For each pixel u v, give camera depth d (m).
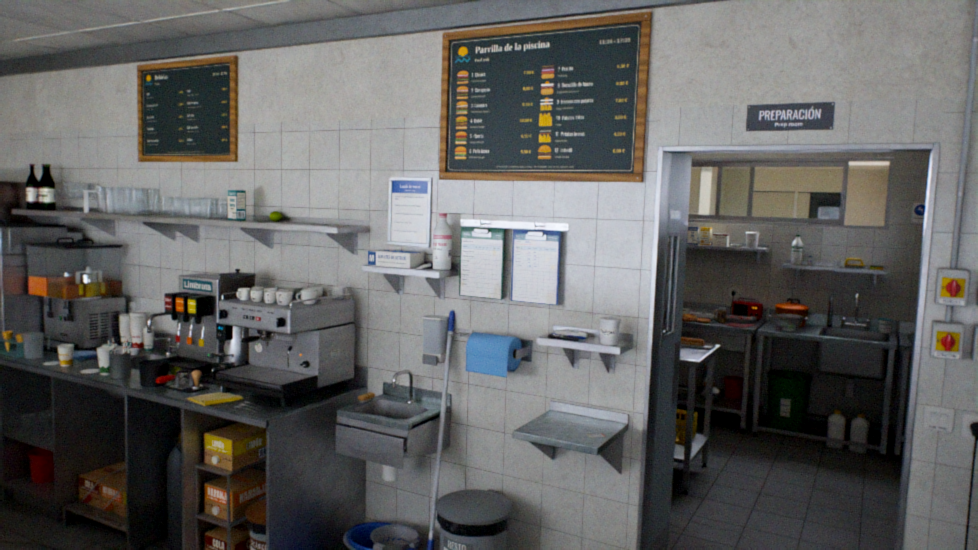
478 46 3.220
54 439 3.892
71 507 3.940
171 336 4.379
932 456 2.496
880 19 2.479
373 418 3.219
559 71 3.043
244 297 3.453
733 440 5.862
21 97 4.983
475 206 3.302
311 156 3.755
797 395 5.947
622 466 3.049
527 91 3.121
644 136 2.887
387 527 3.459
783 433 5.876
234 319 3.380
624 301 2.992
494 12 3.131
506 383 3.291
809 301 6.326
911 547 2.548
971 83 2.341
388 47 3.473
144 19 3.741
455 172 3.313
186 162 4.219
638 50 2.874
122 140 4.487
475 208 3.303
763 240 6.473
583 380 3.106
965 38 2.366
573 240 3.082
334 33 3.563
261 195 3.947
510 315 3.255
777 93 2.653
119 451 4.236
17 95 5.005
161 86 4.257
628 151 2.924
